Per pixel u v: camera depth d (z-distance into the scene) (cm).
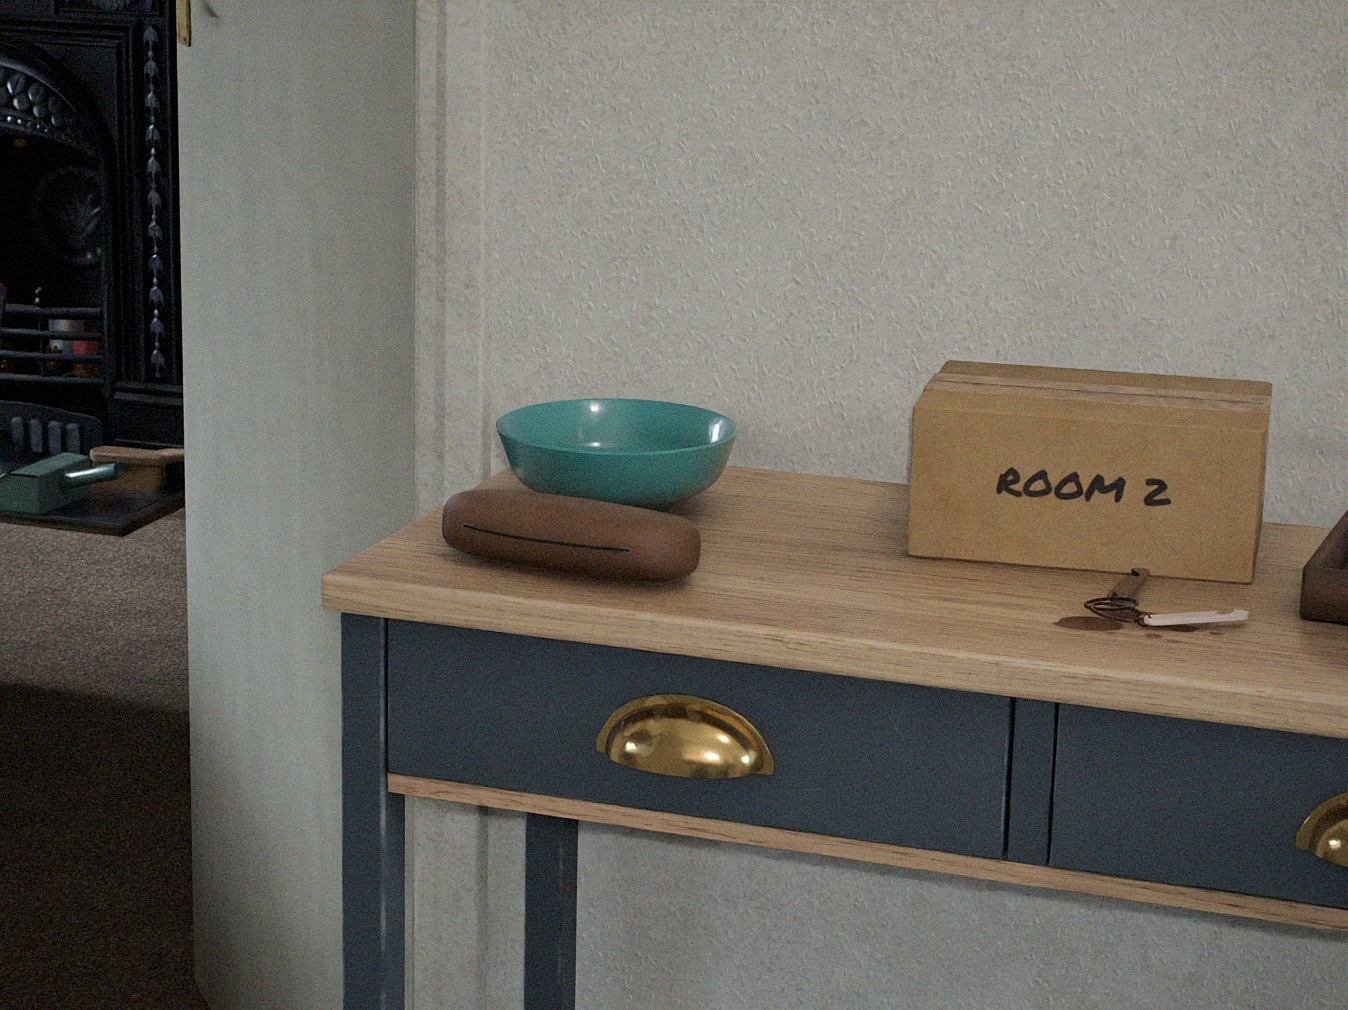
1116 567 171.5
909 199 189.9
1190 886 157.3
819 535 178.5
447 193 198.5
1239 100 181.6
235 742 278.9
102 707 392.7
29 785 363.4
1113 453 170.0
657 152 194.7
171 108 491.2
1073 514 171.3
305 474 245.6
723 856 205.0
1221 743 154.3
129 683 402.7
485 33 195.2
